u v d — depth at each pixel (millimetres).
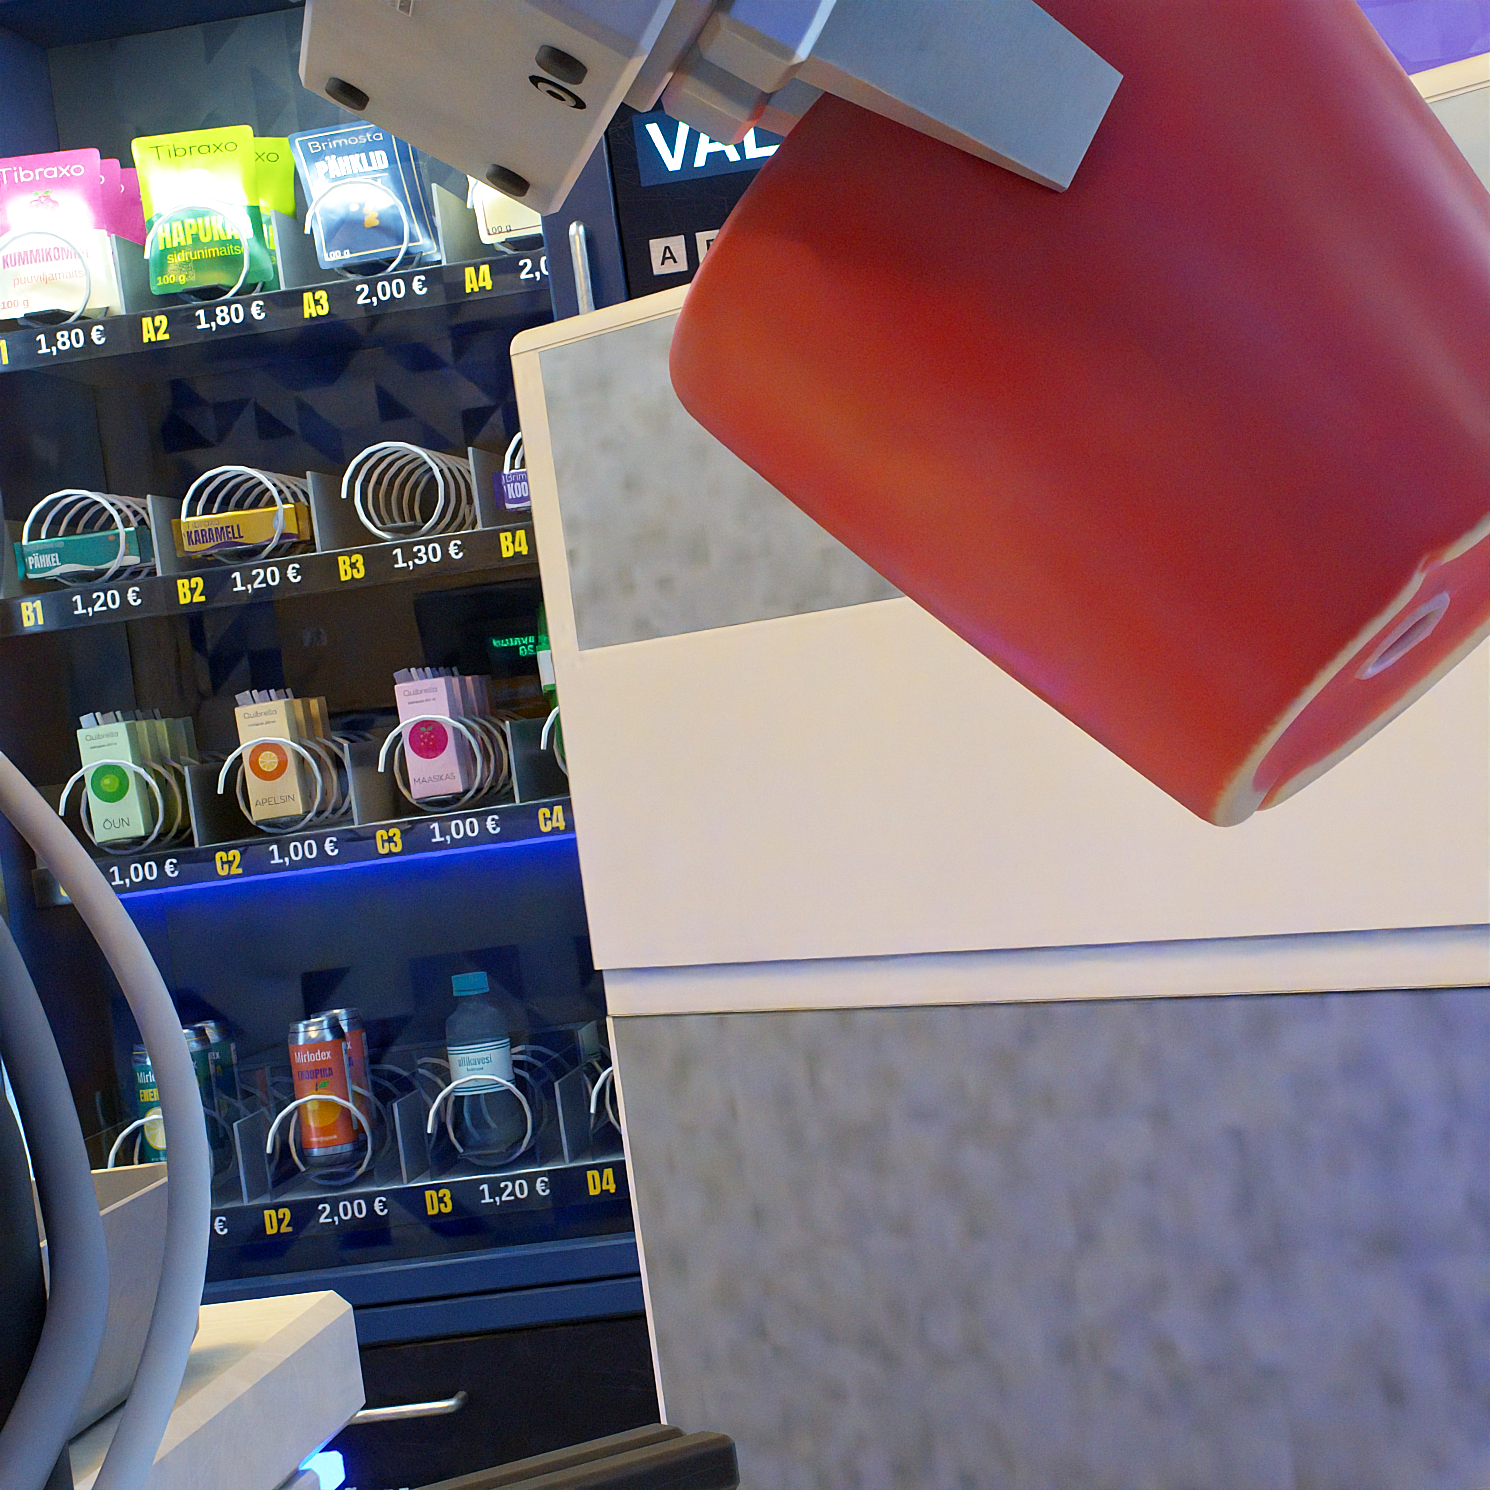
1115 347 443
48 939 3381
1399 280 446
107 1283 333
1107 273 443
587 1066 3414
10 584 3329
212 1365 728
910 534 469
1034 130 435
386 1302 3058
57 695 3507
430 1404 3020
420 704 3269
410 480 3510
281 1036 3757
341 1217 3271
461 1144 3522
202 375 3746
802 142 451
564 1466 482
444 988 3735
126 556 3310
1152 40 448
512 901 3723
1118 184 443
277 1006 3757
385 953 3741
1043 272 445
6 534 3337
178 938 3768
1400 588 439
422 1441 3059
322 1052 3301
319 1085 3300
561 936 3718
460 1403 3025
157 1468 654
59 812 3289
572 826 3234
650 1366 3033
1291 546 441
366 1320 3058
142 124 3746
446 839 3248
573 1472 473
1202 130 446
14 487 3460
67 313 3311
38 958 3345
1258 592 443
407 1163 3285
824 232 453
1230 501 442
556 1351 3042
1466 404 443
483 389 3711
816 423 467
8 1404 328
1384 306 444
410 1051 3659
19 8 3550
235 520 3289
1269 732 451
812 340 460
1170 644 451
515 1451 3049
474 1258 3047
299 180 3728
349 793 3421
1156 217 443
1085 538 451
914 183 447
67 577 3308
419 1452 3060
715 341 470
